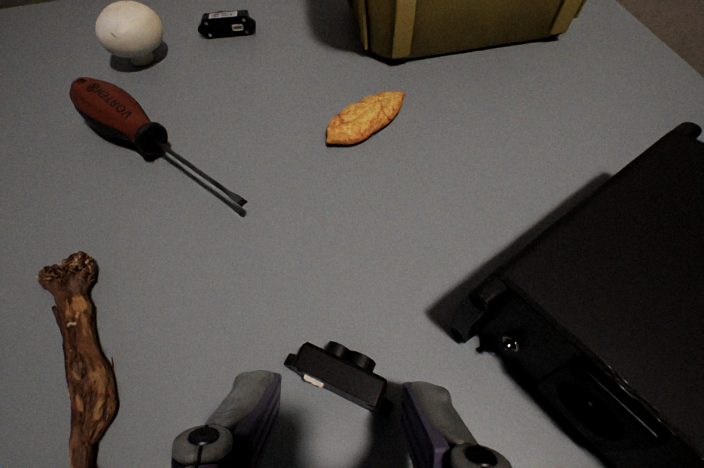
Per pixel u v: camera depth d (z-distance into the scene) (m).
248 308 0.162
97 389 0.139
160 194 0.201
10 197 0.206
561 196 0.184
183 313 0.163
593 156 0.196
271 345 0.153
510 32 0.242
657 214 0.127
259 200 0.194
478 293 0.116
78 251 0.173
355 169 0.202
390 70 0.246
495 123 0.214
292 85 0.244
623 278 0.115
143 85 0.254
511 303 0.120
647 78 0.227
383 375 0.144
